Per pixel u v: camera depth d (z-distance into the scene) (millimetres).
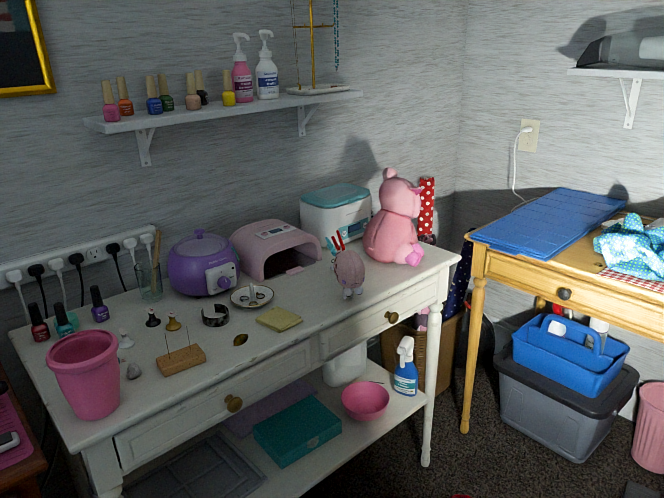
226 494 1206
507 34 1758
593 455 1670
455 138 2021
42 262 1095
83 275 1193
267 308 1112
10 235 1067
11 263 1063
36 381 900
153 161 1226
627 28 1483
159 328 1049
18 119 1016
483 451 1698
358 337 1173
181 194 1300
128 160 1185
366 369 1628
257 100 1274
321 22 1433
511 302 2070
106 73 1099
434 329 1420
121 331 981
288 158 1495
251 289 1123
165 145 1234
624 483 1567
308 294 1165
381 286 1191
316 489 1576
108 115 1017
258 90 1275
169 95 1139
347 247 1406
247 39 1170
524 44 1724
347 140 1632
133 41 1116
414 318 1730
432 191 1876
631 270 1196
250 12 1280
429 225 1901
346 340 1145
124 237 1201
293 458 1290
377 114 1689
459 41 1862
